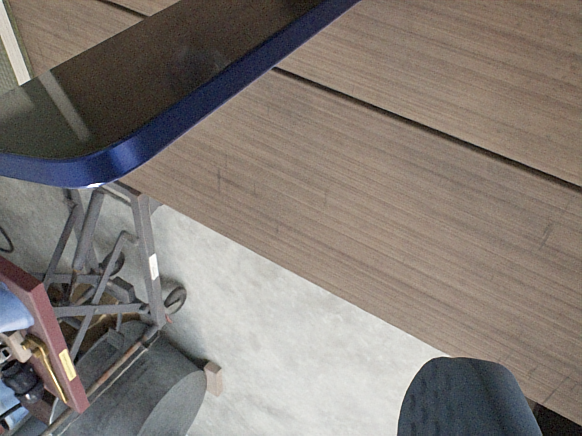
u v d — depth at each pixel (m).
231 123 0.336
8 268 1.550
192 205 0.410
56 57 0.392
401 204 0.301
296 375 2.317
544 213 0.258
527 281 0.286
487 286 0.302
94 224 1.941
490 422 0.080
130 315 2.779
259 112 0.318
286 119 0.310
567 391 0.316
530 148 0.243
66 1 0.351
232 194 0.376
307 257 0.372
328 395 2.271
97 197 1.905
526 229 0.268
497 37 0.223
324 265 0.368
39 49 0.398
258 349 2.362
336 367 2.112
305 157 0.319
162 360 2.512
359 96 0.275
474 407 0.081
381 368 1.956
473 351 0.339
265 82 0.302
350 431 2.351
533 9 0.210
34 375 1.967
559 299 0.282
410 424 0.096
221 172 0.369
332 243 0.350
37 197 2.656
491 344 0.327
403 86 0.258
